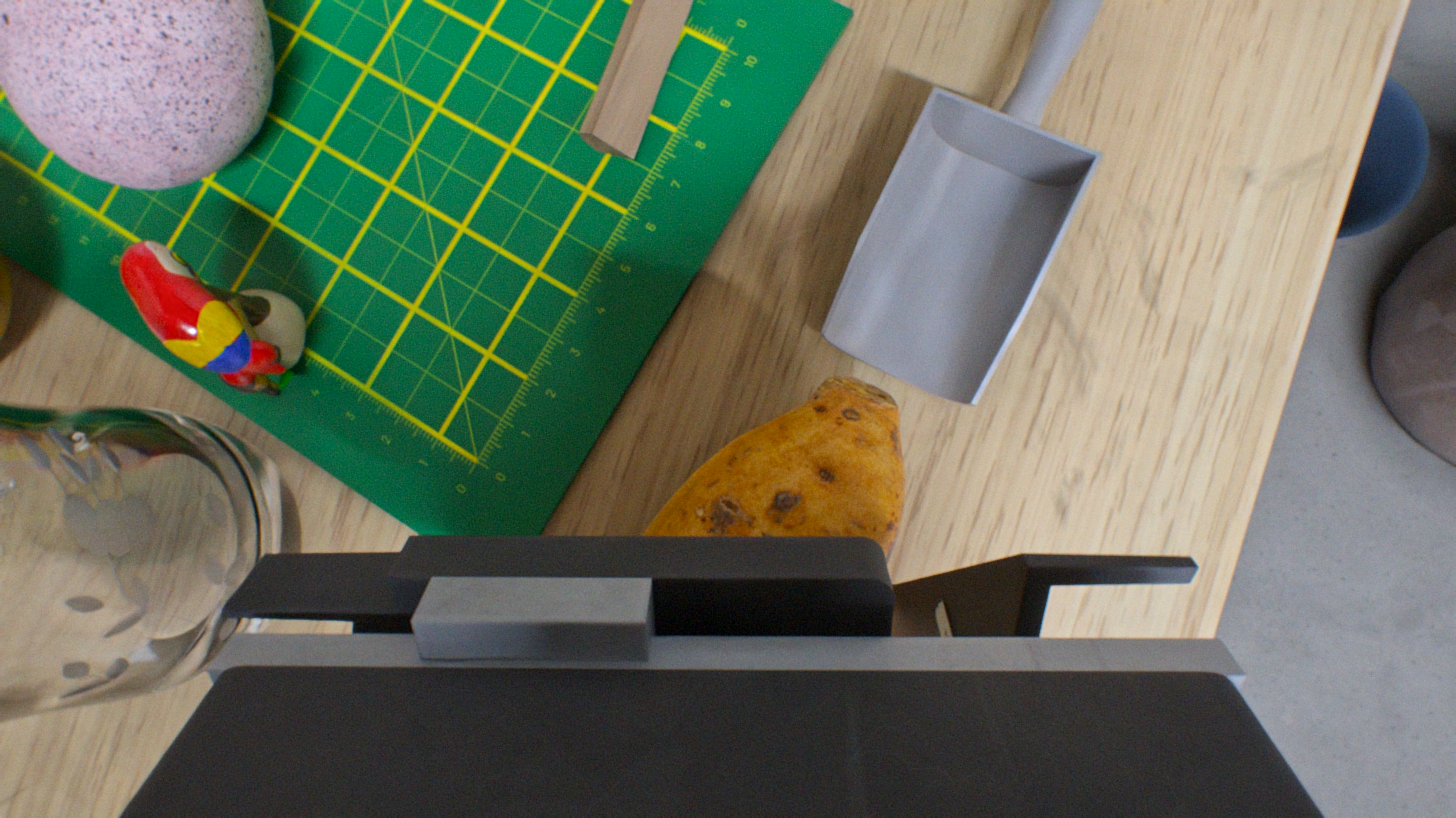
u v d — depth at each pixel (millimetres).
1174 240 207
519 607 83
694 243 222
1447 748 887
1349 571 916
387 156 237
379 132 238
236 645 86
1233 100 209
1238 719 75
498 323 227
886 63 222
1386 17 205
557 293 226
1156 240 208
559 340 224
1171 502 202
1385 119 818
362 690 80
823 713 77
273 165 242
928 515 210
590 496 222
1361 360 934
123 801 233
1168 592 200
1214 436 202
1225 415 202
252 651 85
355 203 237
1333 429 931
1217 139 208
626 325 222
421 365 229
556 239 227
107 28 189
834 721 76
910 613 160
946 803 68
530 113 232
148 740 234
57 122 195
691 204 223
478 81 235
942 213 215
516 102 233
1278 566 926
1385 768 893
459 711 77
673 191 224
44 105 193
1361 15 206
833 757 72
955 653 84
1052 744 73
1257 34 209
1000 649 84
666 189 224
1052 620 203
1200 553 200
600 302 224
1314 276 202
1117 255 209
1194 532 200
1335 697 906
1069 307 209
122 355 247
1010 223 212
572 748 74
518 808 69
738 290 222
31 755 238
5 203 254
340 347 233
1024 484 207
